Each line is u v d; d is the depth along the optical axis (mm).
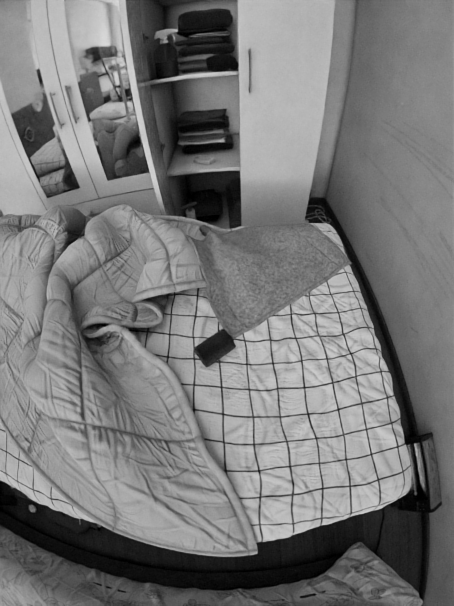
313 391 525
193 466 413
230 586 430
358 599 242
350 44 857
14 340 567
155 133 780
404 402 998
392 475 379
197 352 541
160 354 575
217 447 457
